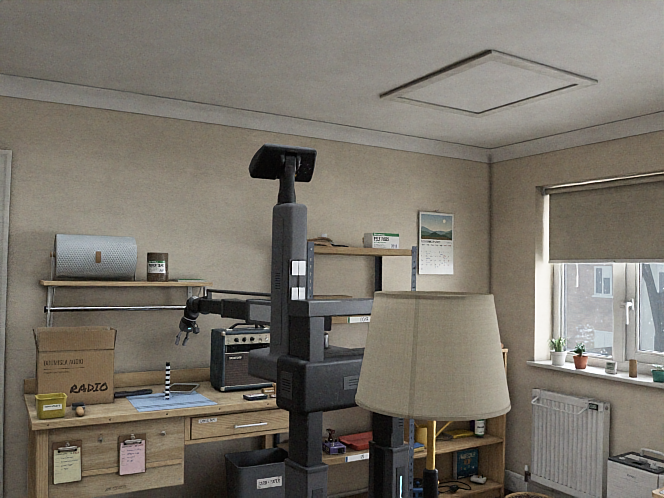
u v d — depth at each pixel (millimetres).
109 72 2703
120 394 2750
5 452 2752
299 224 1916
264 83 2851
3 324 2751
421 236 4023
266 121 3460
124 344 3047
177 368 3182
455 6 1974
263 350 2041
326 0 1950
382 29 2182
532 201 4035
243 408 2709
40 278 2854
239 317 2411
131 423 2491
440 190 4138
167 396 2726
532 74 2623
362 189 3811
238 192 3385
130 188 3083
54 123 2903
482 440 3933
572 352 3942
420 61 2513
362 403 1263
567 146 3792
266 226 3468
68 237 2752
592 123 3477
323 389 1815
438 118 3454
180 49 2410
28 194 2836
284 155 1950
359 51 2410
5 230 2766
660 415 3197
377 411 1213
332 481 3645
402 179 3974
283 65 2593
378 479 2021
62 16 2083
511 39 2246
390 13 2042
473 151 4263
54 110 2904
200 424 2638
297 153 1960
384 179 3899
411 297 1219
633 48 2291
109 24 2157
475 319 1212
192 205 3248
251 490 2856
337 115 3429
